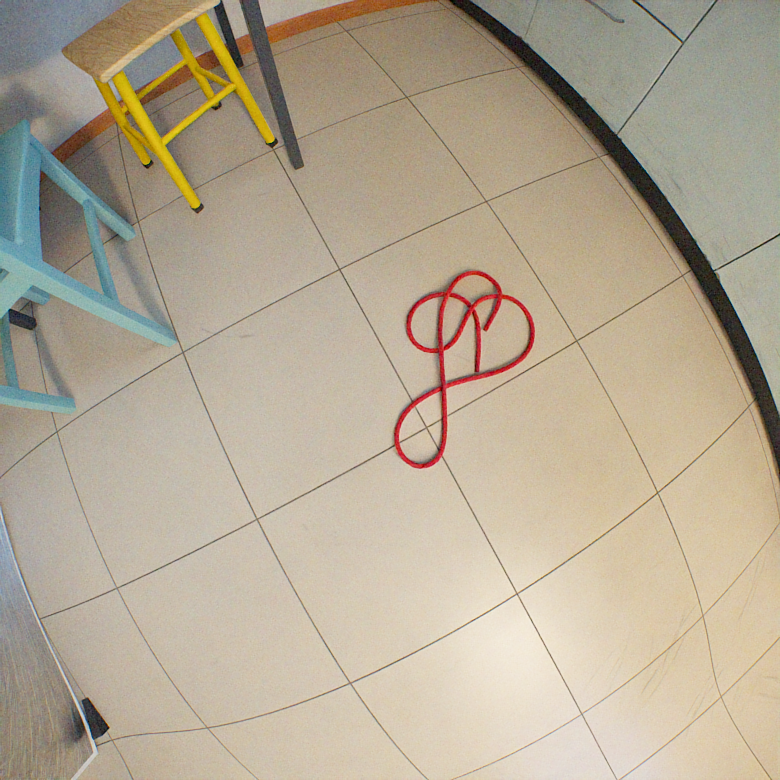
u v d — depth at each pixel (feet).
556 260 2.702
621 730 2.058
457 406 2.496
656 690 2.127
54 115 2.241
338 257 2.660
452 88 2.985
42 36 1.687
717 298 2.603
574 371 2.558
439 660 2.204
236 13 2.528
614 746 2.022
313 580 2.281
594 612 2.269
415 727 2.106
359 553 2.320
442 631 2.241
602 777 1.951
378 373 2.522
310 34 3.112
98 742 1.891
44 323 2.529
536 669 2.195
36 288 2.395
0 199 1.128
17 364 2.462
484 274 2.623
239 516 2.338
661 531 2.372
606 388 2.542
